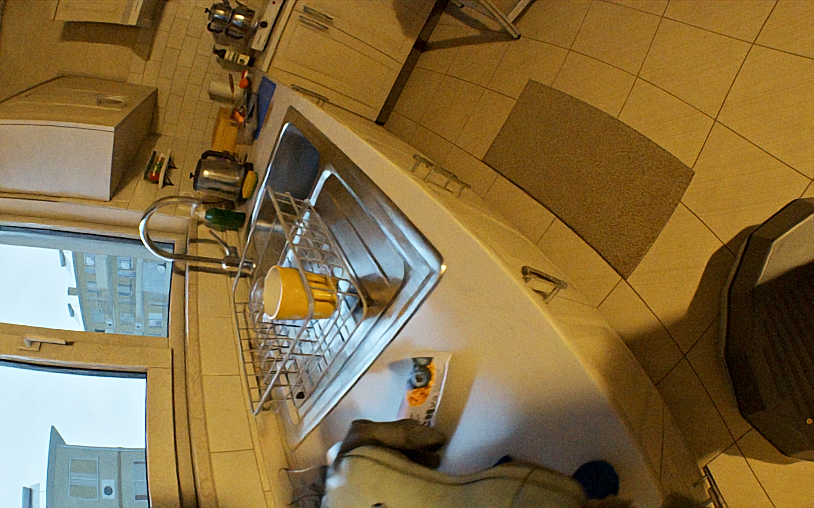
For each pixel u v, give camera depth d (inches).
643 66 18.48
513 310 9.48
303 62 54.32
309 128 26.41
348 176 19.82
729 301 10.59
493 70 42.98
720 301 13.00
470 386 10.70
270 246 39.31
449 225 12.36
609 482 4.77
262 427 26.17
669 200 19.68
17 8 29.36
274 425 26.80
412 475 4.54
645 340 22.91
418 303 13.51
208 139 77.09
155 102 64.89
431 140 57.90
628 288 25.59
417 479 4.42
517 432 8.62
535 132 37.05
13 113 27.50
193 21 53.64
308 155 36.51
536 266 22.92
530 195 38.95
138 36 51.28
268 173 36.96
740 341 8.65
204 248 43.29
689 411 15.62
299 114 29.19
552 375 7.89
